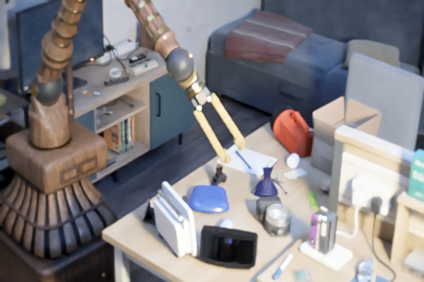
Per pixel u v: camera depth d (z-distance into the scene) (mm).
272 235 2586
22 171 3270
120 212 4148
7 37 3967
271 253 2510
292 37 5210
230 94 5341
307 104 4926
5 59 3993
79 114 3933
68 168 3213
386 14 5095
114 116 4268
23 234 3273
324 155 2962
